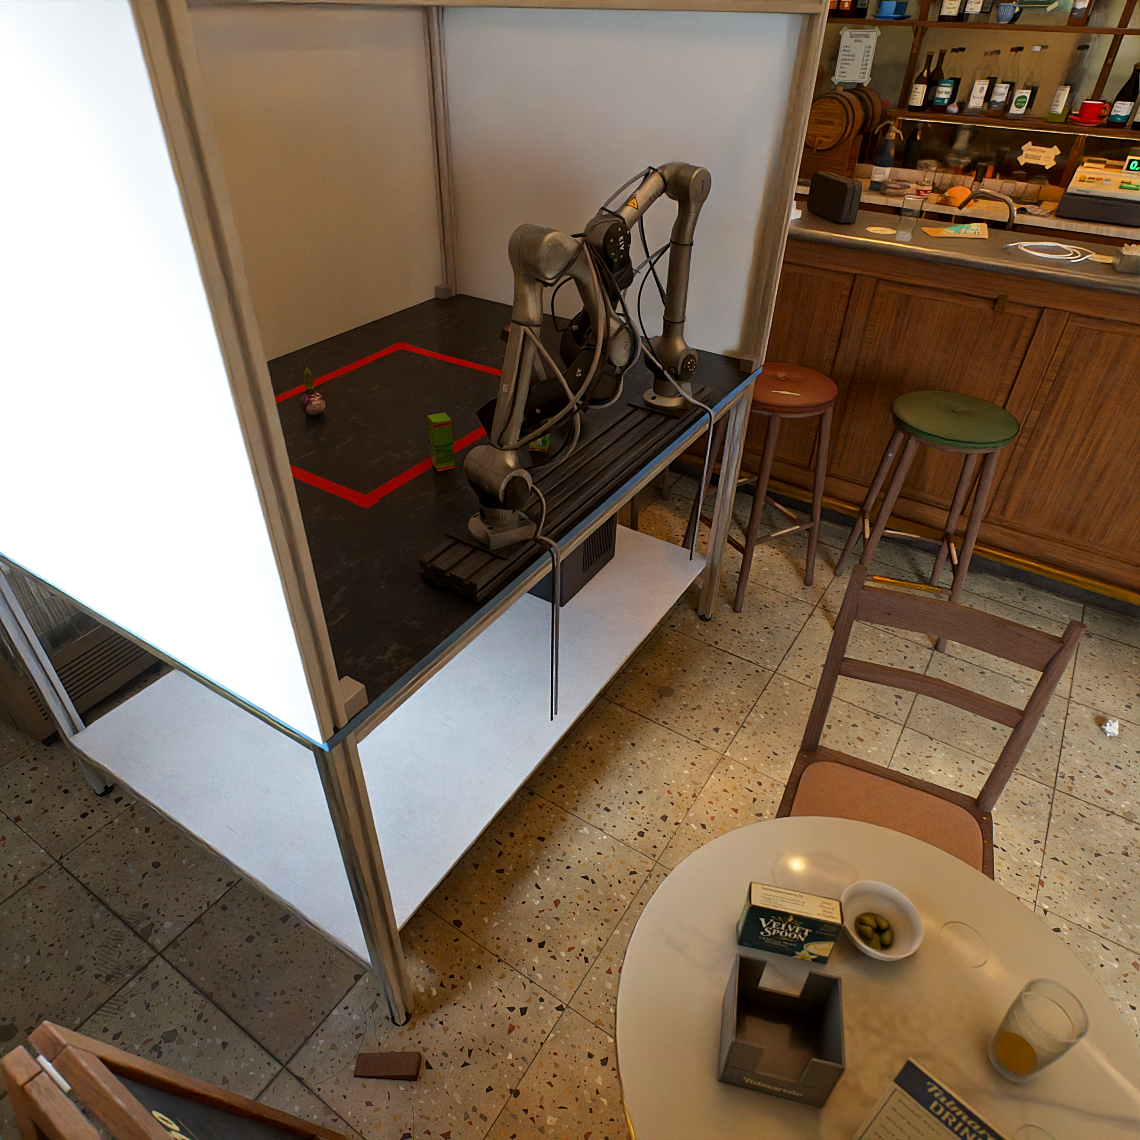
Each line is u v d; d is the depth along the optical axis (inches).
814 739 61.16
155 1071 33.56
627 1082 32.54
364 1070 58.16
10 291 32.28
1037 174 156.54
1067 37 143.99
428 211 91.15
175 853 72.74
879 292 101.27
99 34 21.77
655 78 73.09
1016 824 77.75
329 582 49.63
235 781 68.43
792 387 90.75
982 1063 33.48
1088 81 145.43
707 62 70.03
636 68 73.54
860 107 162.68
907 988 35.97
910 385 104.93
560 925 68.04
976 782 81.87
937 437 83.17
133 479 35.07
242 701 43.70
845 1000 35.46
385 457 63.24
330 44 72.92
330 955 65.40
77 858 72.06
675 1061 33.23
